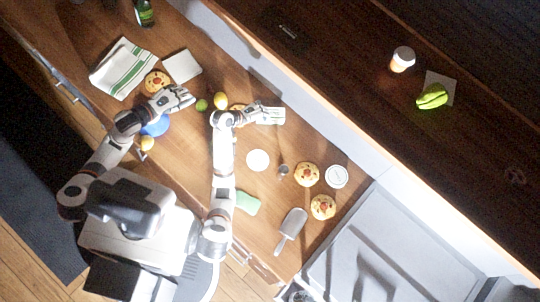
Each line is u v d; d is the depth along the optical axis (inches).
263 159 70.06
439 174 60.65
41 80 103.64
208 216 55.80
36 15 74.07
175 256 47.53
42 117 100.43
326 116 67.53
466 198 59.91
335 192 69.74
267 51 64.17
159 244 47.61
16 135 98.18
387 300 64.51
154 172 90.32
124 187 40.55
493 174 61.68
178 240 48.05
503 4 129.63
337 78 63.96
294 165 70.46
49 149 98.00
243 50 71.16
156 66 73.53
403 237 68.38
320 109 67.28
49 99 102.27
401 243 68.01
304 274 64.75
